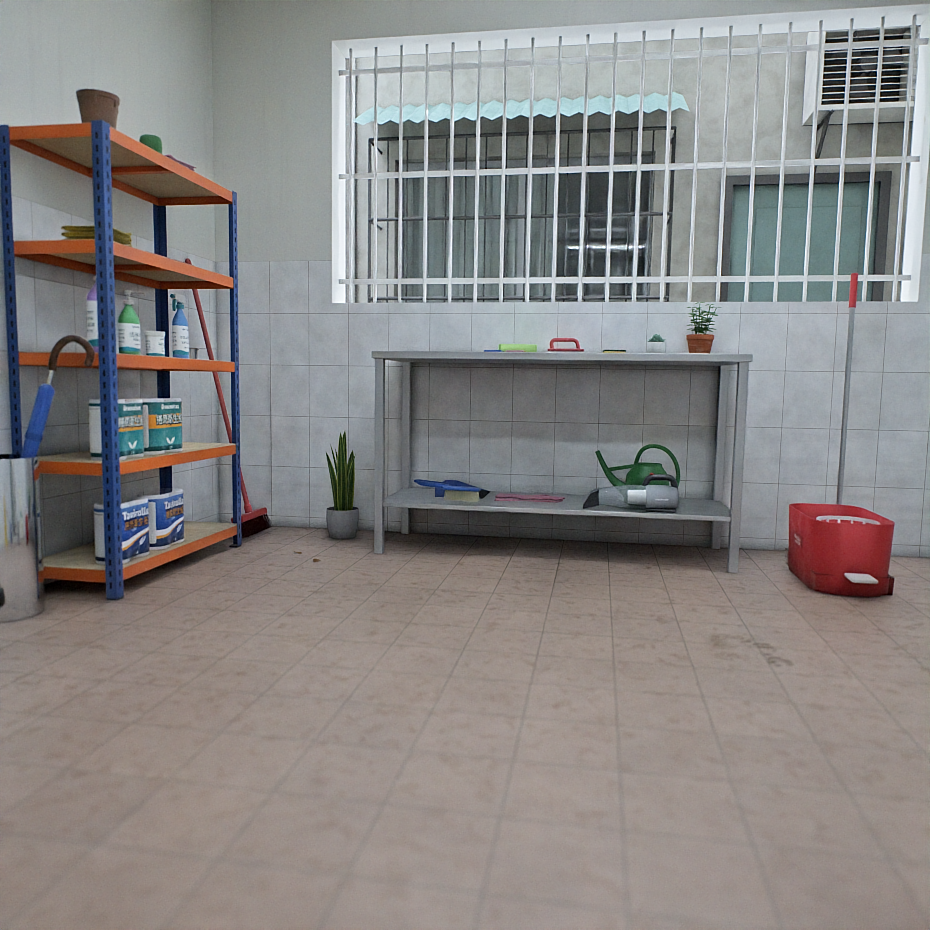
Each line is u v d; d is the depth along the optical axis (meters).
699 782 1.417
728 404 3.478
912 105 4.604
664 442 3.542
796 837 1.247
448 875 1.136
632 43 5.171
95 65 2.885
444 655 2.063
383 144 5.520
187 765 1.449
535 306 3.581
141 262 2.603
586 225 5.046
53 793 1.343
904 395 3.350
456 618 2.393
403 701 1.758
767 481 3.482
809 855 1.199
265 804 1.319
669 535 3.579
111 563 2.515
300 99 3.673
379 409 3.232
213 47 3.720
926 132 3.275
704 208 5.196
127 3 3.063
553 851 1.199
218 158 3.770
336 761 1.474
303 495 3.866
